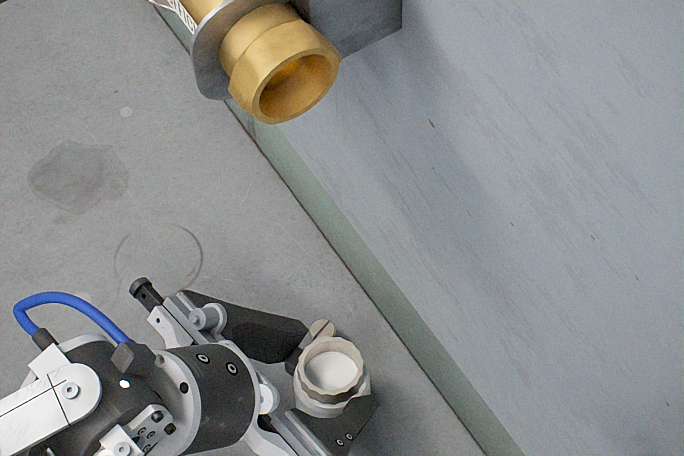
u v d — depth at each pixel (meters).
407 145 0.789
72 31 1.173
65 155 1.117
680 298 0.606
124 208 1.093
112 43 1.167
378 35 0.714
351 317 1.045
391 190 0.844
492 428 0.959
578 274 0.680
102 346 0.818
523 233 0.712
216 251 1.074
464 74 0.684
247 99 0.660
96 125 1.130
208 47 0.667
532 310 0.747
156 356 0.850
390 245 0.891
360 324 1.043
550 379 0.771
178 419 0.842
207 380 0.850
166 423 0.816
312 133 0.919
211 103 1.137
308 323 1.044
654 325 0.638
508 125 0.669
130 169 1.110
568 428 0.781
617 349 0.682
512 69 0.639
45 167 1.112
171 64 1.155
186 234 1.081
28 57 1.162
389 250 0.897
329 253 1.071
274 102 0.684
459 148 0.730
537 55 0.613
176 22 1.154
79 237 1.082
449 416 1.007
